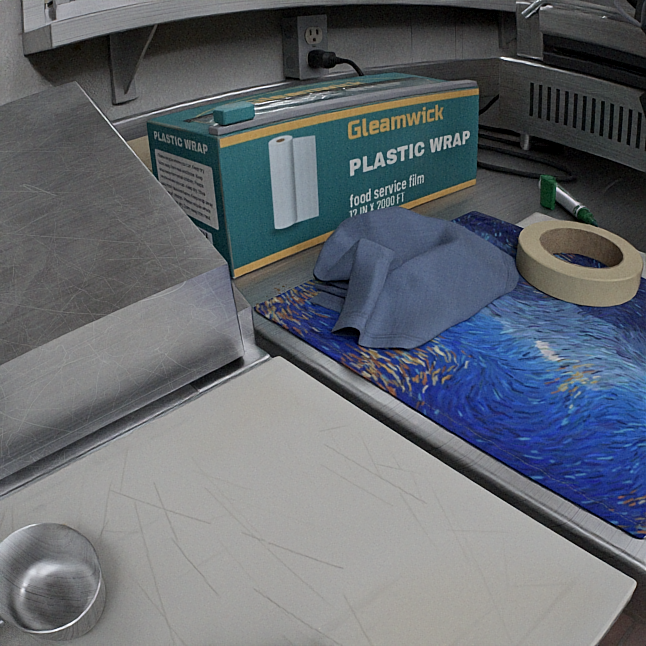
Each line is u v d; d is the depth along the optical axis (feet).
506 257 1.487
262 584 0.708
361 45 2.941
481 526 0.769
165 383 1.093
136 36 1.904
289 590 0.699
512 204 1.941
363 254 1.298
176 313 1.064
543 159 2.358
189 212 1.592
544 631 0.601
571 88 2.138
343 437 0.946
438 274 1.323
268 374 1.097
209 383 1.149
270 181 1.486
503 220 1.820
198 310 1.095
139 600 0.678
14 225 1.040
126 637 0.623
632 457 0.910
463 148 1.969
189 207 1.580
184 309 1.073
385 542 0.761
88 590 0.667
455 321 1.279
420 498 0.825
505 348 1.223
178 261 1.081
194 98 2.437
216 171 1.389
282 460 0.907
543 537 0.736
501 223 1.790
